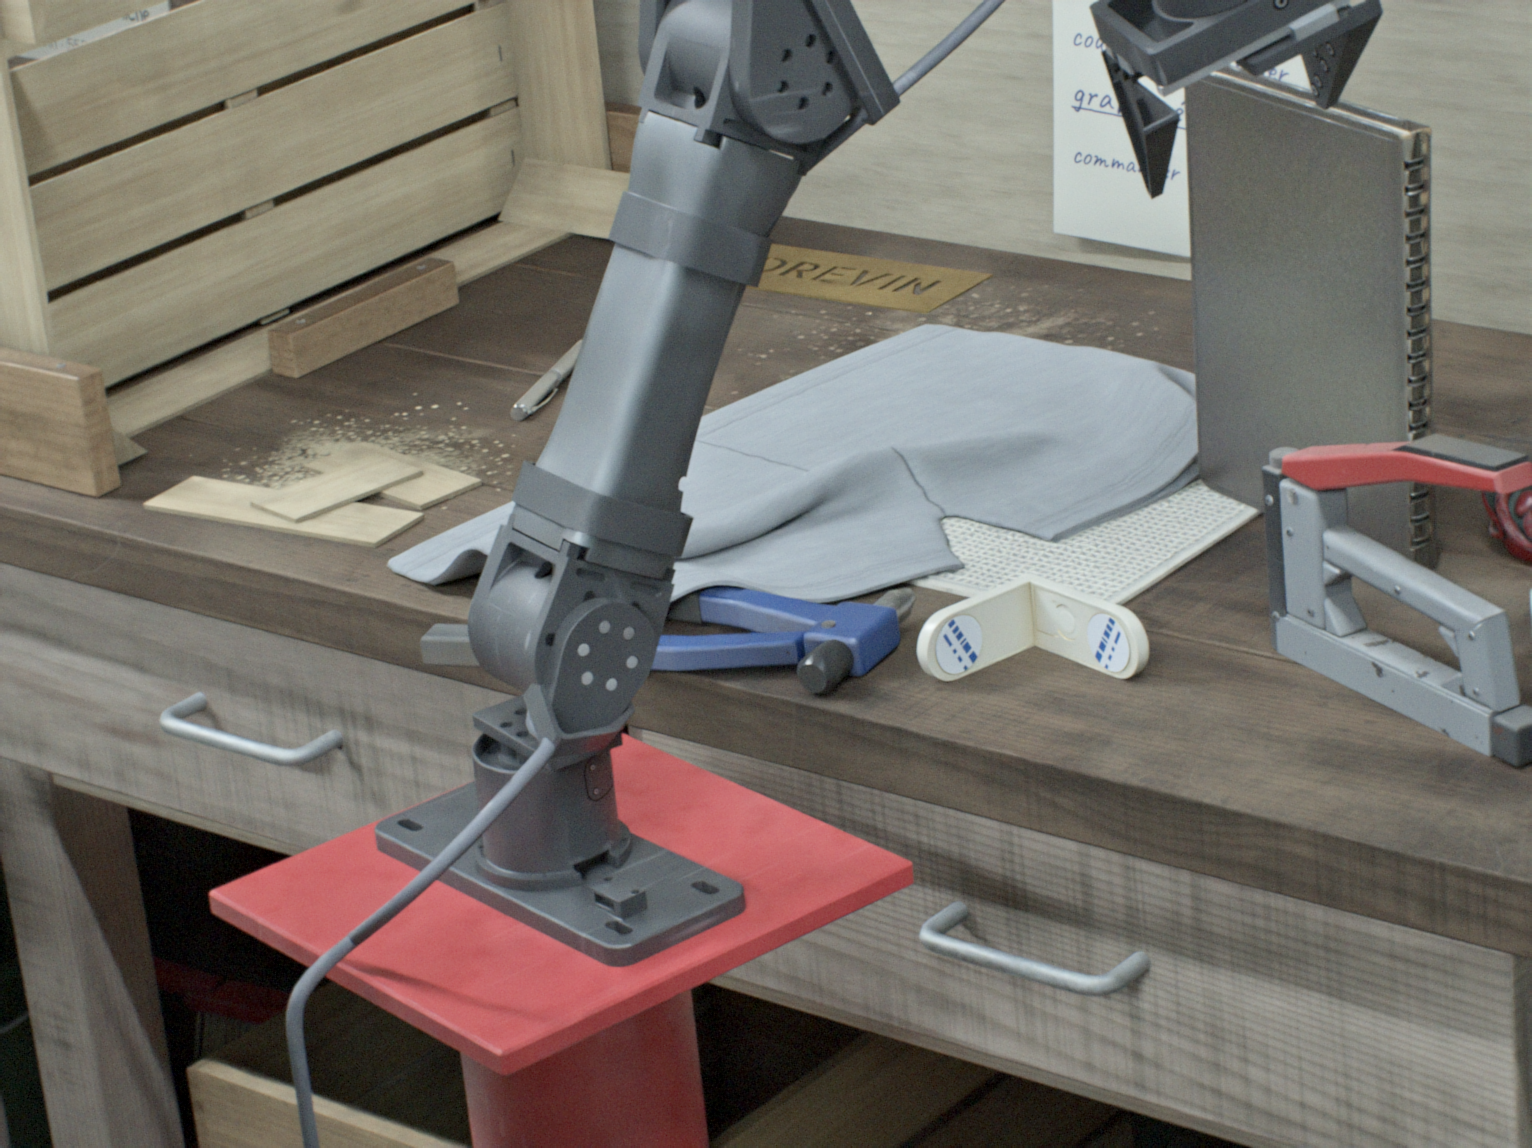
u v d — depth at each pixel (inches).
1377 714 81.23
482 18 112.83
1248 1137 82.67
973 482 92.88
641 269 72.89
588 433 73.11
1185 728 81.48
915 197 109.98
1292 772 79.28
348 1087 110.28
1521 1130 77.53
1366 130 84.24
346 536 94.46
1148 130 78.35
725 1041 122.13
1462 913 75.60
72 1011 106.28
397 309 107.00
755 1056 121.54
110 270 104.73
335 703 94.60
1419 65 98.82
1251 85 86.90
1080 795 80.44
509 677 73.88
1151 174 80.61
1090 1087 84.91
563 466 73.39
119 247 104.22
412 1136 101.77
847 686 84.78
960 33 73.42
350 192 110.09
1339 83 81.48
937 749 82.40
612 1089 74.95
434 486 96.77
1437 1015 77.63
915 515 91.86
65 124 102.21
